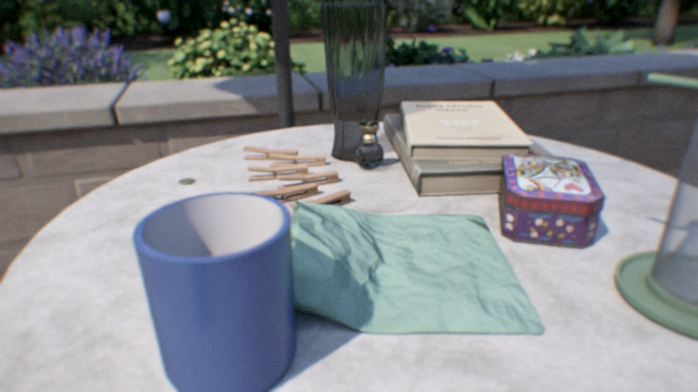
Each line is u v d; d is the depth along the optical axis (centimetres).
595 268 39.5
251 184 57.0
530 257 41.2
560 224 41.7
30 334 33.0
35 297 36.9
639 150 197.8
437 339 32.0
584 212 40.7
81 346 31.8
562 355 30.4
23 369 30.0
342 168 61.4
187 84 164.1
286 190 51.9
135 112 140.8
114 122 140.9
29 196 145.2
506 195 42.9
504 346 31.3
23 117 134.0
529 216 42.1
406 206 50.8
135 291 37.4
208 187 56.3
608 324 33.1
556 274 38.8
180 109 143.6
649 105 189.9
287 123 119.2
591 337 31.9
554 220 41.7
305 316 34.4
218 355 25.3
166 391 28.2
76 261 41.6
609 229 45.5
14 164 140.7
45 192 145.9
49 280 39.0
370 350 31.1
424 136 56.7
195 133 150.0
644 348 30.9
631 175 57.8
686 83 32.4
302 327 33.3
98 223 48.2
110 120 139.9
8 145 138.4
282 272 26.1
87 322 34.1
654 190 53.7
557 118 181.6
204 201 30.0
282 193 51.3
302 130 77.3
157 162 64.4
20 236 149.2
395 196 53.2
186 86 161.0
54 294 37.2
